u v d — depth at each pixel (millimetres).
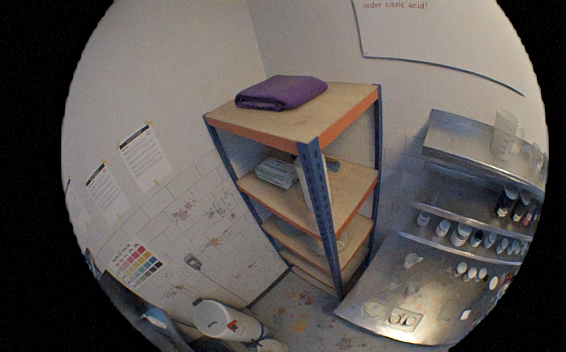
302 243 1133
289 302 1523
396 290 763
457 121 528
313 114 562
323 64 806
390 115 736
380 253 996
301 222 771
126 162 584
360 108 590
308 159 459
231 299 1258
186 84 752
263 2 766
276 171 975
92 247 316
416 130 686
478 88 408
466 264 624
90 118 364
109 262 419
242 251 1266
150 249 701
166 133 736
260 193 961
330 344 1038
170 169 785
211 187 991
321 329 1209
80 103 272
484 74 356
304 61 861
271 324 1307
